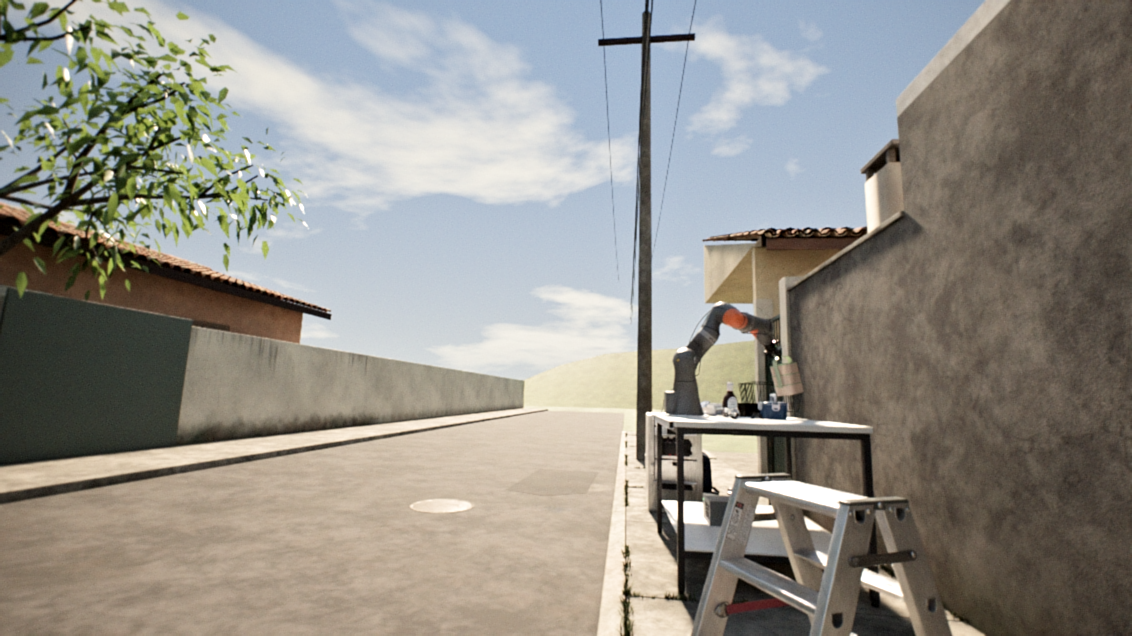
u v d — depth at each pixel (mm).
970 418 2355
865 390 3391
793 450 4786
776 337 5722
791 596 1247
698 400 3311
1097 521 1717
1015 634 2071
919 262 2779
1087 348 1761
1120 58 1652
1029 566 2003
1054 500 1890
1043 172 1955
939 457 2585
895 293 3024
